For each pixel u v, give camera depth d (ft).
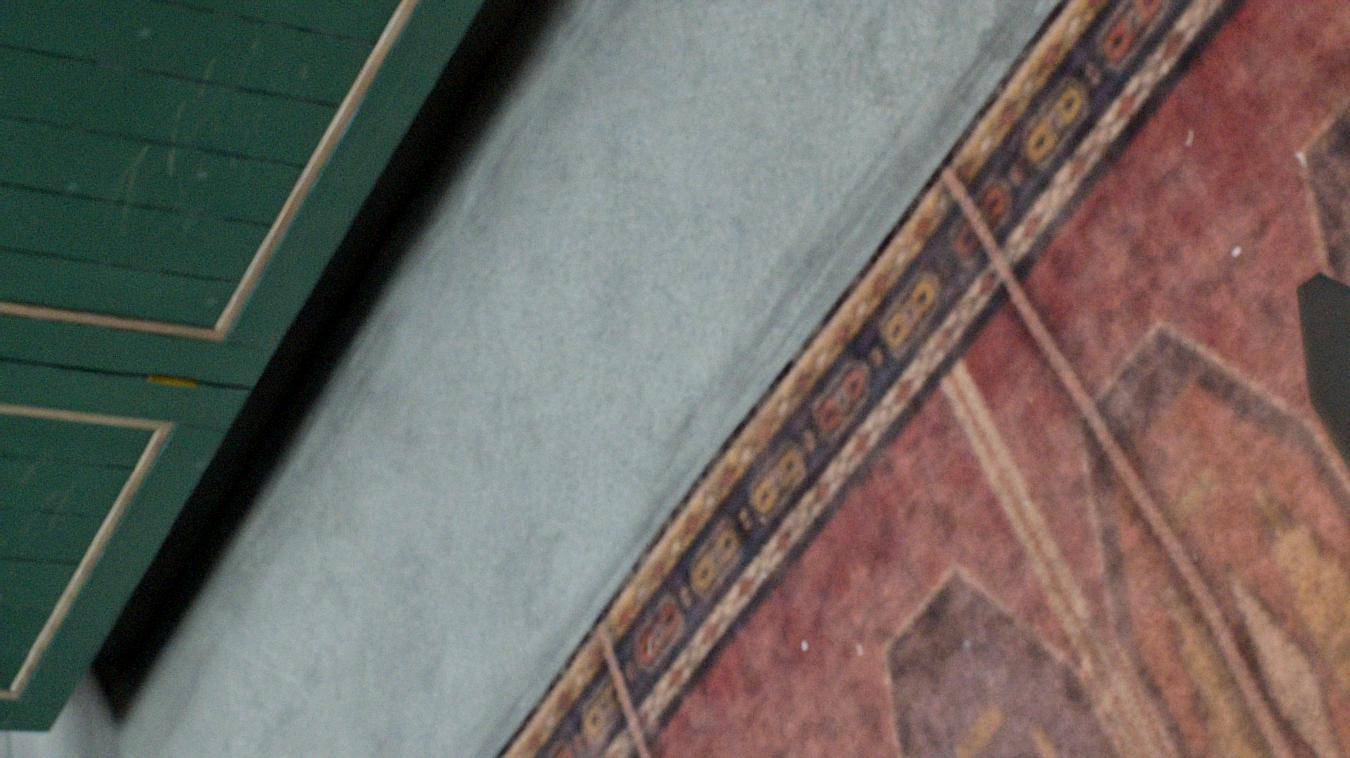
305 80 8.215
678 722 7.484
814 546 7.070
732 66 7.622
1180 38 6.159
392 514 8.953
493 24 8.603
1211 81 6.064
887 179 6.999
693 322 7.648
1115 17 6.343
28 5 7.659
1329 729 5.590
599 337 8.038
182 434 9.251
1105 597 6.170
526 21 8.578
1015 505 6.452
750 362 7.405
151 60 7.960
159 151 8.246
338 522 9.256
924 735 6.635
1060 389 6.365
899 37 7.020
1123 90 6.295
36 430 9.027
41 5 7.674
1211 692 5.872
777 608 7.172
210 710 9.920
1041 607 6.341
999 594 6.465
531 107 8.497
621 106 8.072
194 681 10.056
